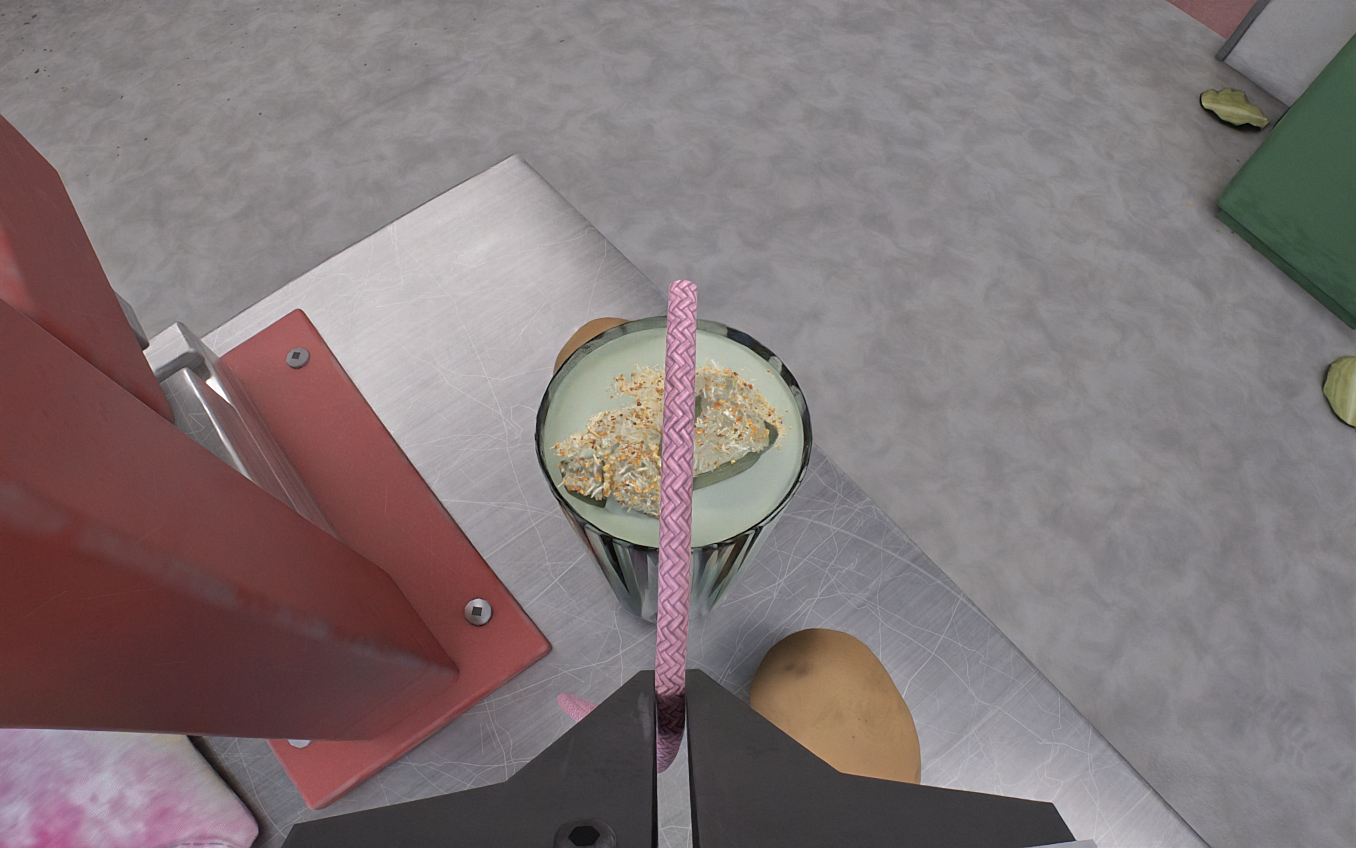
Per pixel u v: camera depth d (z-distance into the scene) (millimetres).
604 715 108
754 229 1408
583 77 1585
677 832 289
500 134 1511
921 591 333
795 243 1395
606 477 183
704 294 1345
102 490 109
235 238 1400
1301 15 1481
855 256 1385
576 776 88
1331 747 1005
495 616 315
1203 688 1049
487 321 391
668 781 298
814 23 1677
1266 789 982
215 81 1603
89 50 1671
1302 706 1033
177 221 1421
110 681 128
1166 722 1029
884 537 344
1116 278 1377
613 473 186
